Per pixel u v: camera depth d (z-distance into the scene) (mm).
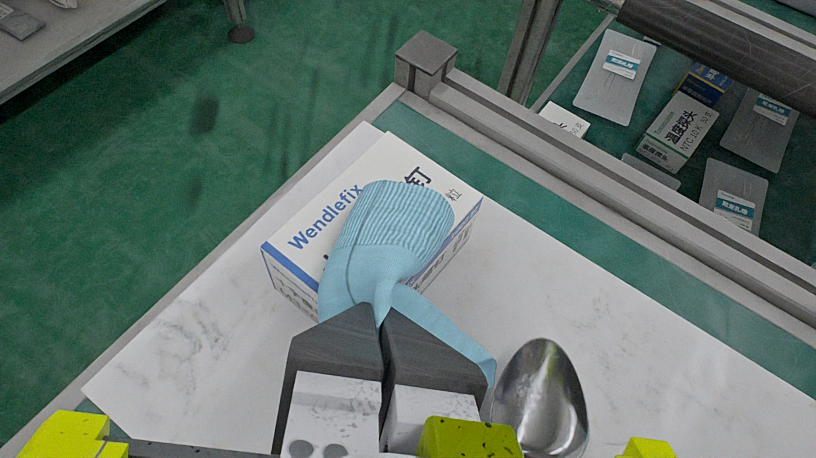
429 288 287
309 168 321
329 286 217
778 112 840
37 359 1120
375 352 152
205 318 269
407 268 199
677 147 769
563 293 291
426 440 125
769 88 339
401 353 156
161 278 1231
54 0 1378
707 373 274
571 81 872
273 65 1594
